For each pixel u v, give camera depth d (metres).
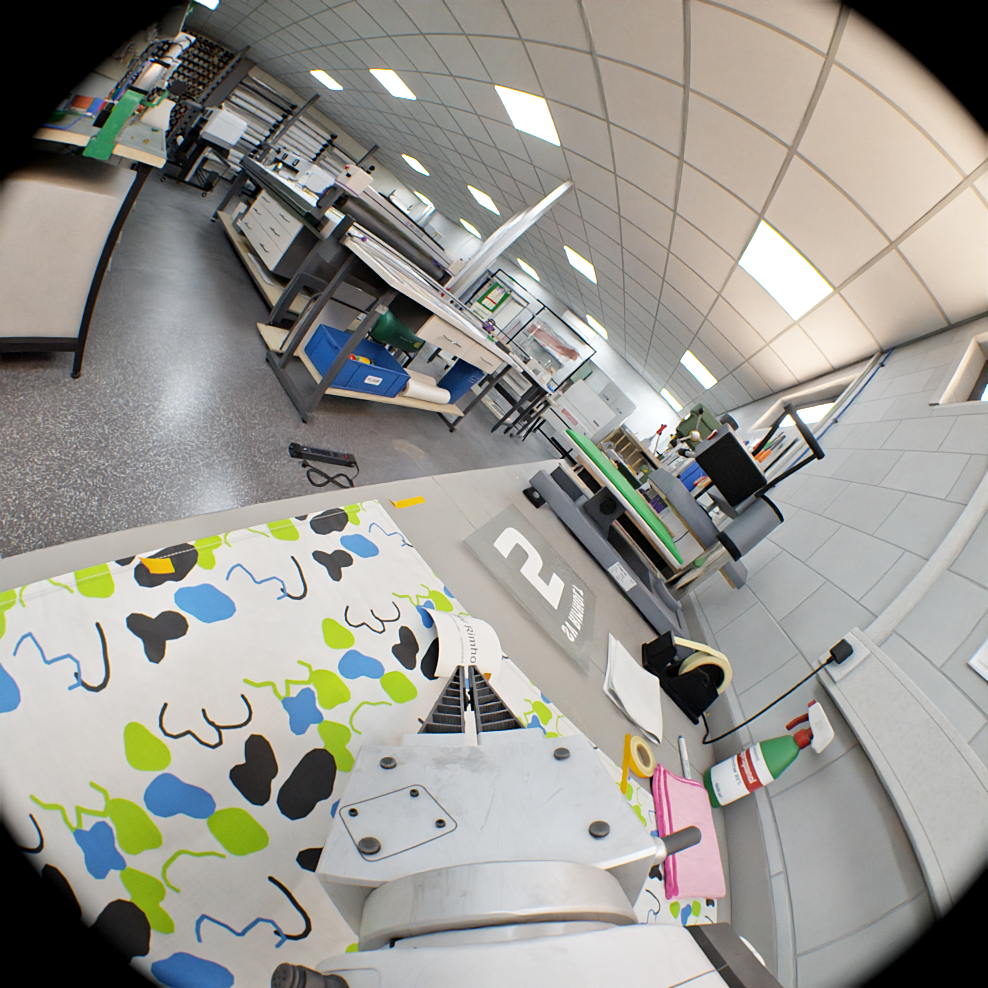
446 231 8.657
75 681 0.059
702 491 0.941
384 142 4.530
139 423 0.807
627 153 1.563
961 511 0.329
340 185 1.472
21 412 0.324
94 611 0.088
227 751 0.107
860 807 0.188
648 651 0.600
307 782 0.127
